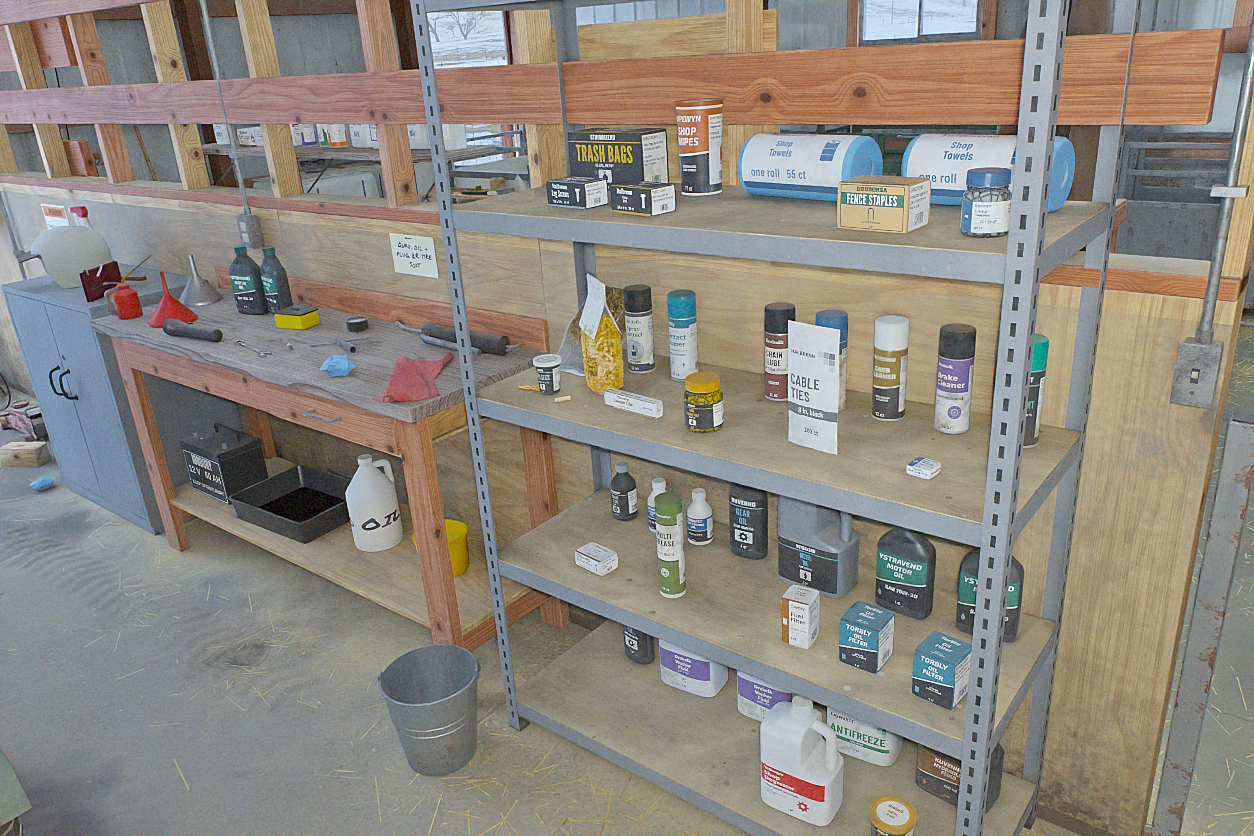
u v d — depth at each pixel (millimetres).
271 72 3068
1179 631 1837
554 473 2744
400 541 3037
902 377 1832
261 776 2394
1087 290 1675
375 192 6805
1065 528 1845
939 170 1614
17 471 4359
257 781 2379
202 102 3207
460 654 2437
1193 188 5696
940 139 1630
